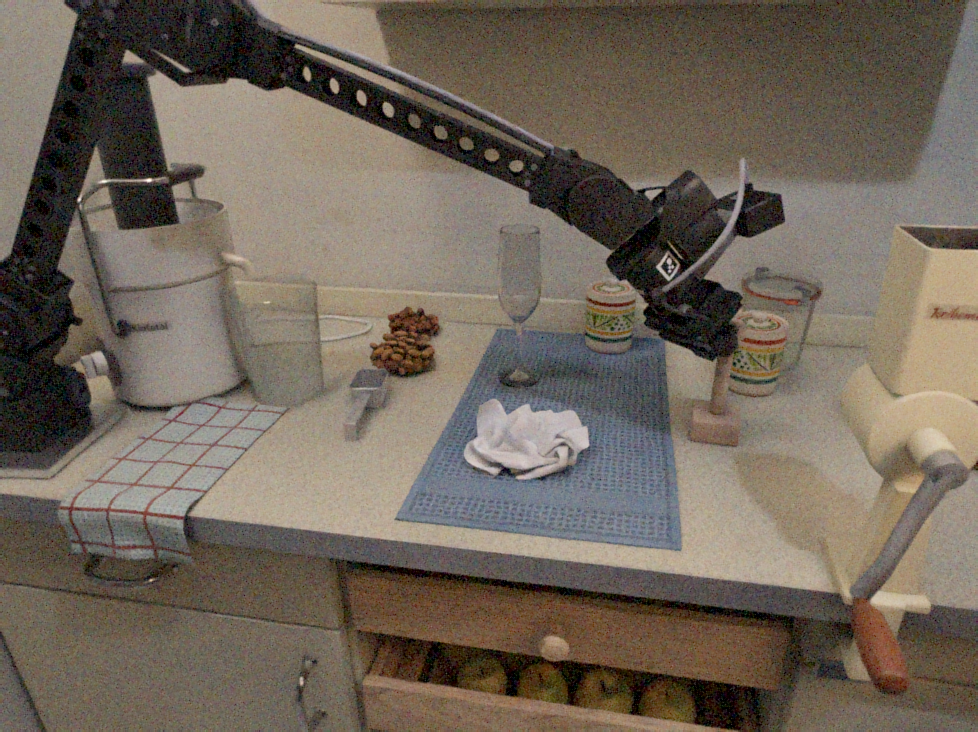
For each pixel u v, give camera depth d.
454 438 0.815
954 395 0.500
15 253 0.701
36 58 0.939
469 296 1.138
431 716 0.850
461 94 1.016
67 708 0.976
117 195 0.814
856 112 0.934
